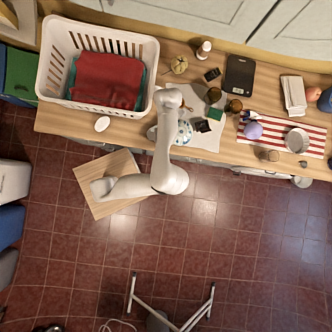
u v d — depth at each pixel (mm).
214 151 1135
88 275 1940
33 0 964
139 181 721
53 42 884
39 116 1040
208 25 530
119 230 1970
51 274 1904
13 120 1865
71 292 1925
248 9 465
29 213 1883
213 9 477
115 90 1029
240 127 1148
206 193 2058
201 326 2057
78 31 882
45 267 1899
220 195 2074
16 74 1427
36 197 1889
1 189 1471
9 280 1838
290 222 2156
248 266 2107
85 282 1937
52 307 1907
